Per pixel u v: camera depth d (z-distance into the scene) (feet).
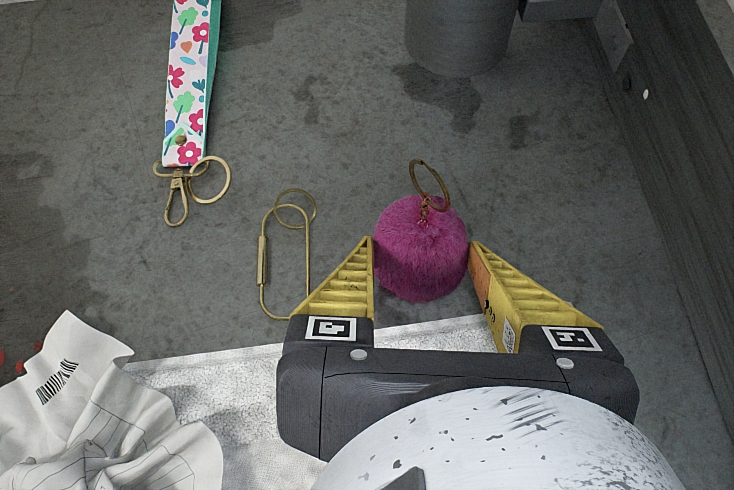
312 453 0.683
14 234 1.321
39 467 0.940
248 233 1.321
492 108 1.468
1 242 1.313
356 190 1.367
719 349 1.134
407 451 0.410
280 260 1.292
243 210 1.346
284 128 1.443
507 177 1.381
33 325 1.229
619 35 1.362
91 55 1.548
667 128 1.231
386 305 1.247
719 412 1.148
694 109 1.132
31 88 1.502
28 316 1.238
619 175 1.383
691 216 1.181
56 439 1.113
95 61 1.539
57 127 1.448
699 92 1.110
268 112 1.464
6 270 1.283
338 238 1.315
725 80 1.033
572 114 1.460
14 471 0.972
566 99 1.480
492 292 0.976
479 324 1.216
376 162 1.400
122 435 1.116
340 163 1.399
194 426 1.039
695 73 1.116
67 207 1.351
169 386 1.163
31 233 1.322
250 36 1.573
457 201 1.354
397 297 1.255
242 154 1.411
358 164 1.398
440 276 1.141
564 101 1.477
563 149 1.415
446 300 1.252
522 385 0.635
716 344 1.142
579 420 0.421
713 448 1.119
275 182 1.377
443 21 1.364
